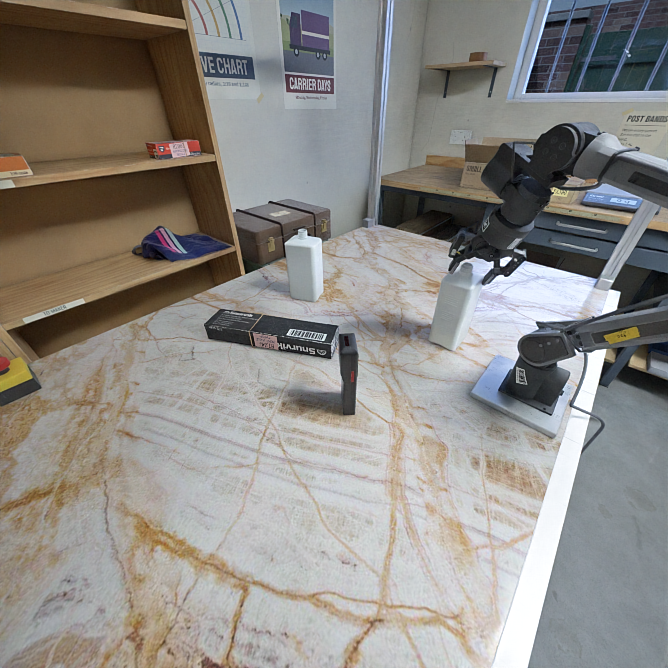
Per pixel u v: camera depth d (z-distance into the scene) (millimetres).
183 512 456
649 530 1154
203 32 1158
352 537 429
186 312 893
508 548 417
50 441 553
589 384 662
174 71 1017
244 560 408
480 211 2392
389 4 1049
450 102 2186
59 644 345
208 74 1224
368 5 1666
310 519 447
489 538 427
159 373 691
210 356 737
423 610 367
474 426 574
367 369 698
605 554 1093
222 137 1360
